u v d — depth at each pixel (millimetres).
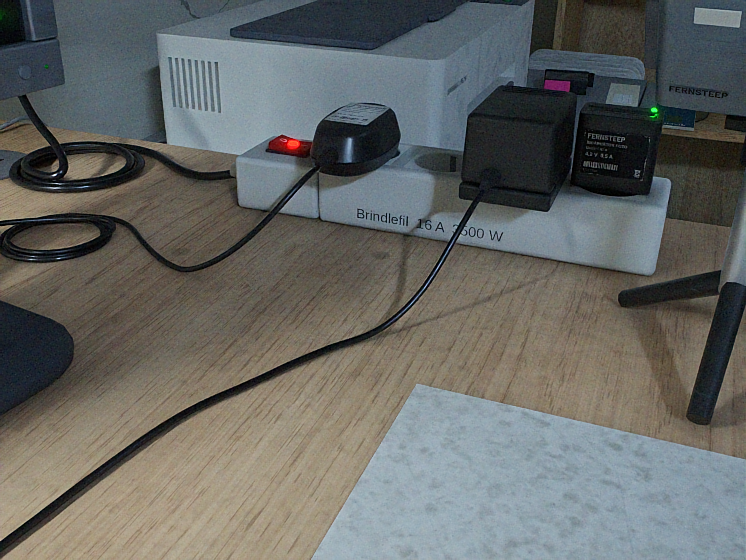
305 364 391
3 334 388
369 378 381
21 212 552
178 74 817
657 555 285
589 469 325
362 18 849
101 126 906
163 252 499
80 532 291
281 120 791
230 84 795
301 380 379
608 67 1572
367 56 732
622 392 374
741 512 305
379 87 740
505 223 496
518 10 972
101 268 479
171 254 497
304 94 771
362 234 528
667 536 293
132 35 928
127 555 282
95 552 283
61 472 319
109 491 310
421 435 343
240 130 813
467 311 439
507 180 448
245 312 435
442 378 382
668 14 304
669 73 327
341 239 521
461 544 288
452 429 347
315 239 520
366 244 515
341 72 747
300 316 432
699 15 298
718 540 292
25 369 362
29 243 508
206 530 293
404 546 287
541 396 370
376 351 402
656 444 340
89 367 385
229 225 538
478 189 456
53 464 324
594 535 293
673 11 302
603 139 468
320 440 340
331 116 502
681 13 302
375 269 483
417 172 507
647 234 467
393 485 315
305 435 342
